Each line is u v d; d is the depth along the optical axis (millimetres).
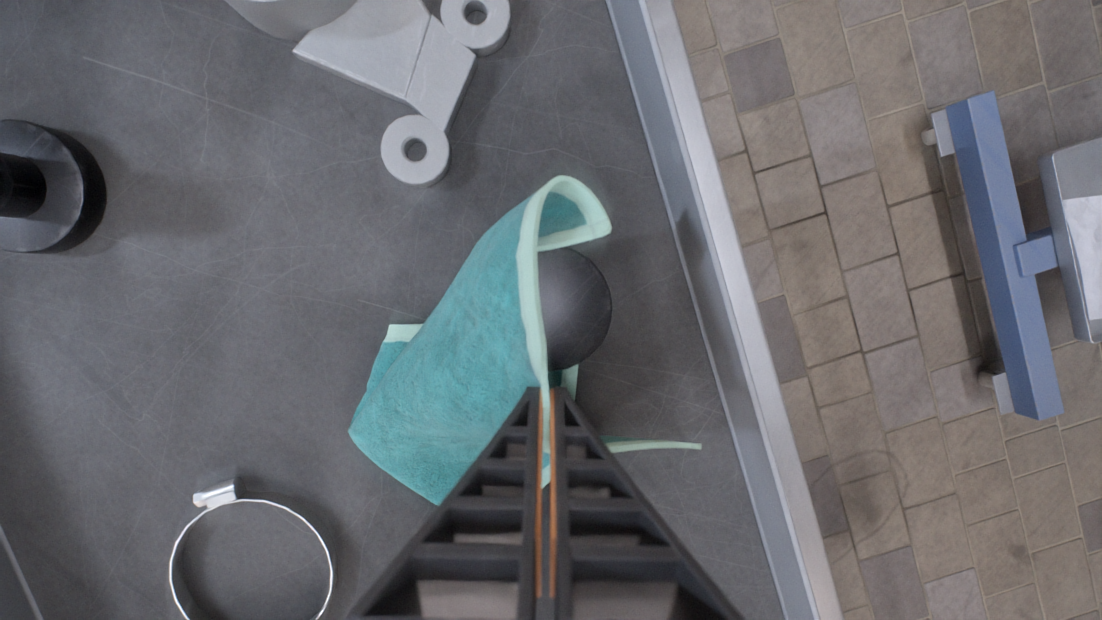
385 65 242
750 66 1042
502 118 257
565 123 259
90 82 249
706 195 281
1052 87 1068
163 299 260
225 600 276
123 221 255
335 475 271
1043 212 1093
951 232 1089
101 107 250
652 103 241
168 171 254
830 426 1119
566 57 256
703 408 275
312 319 263
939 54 1053
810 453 1124
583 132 260
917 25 1046
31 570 270
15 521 268
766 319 1092
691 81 275
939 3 1043
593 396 273
